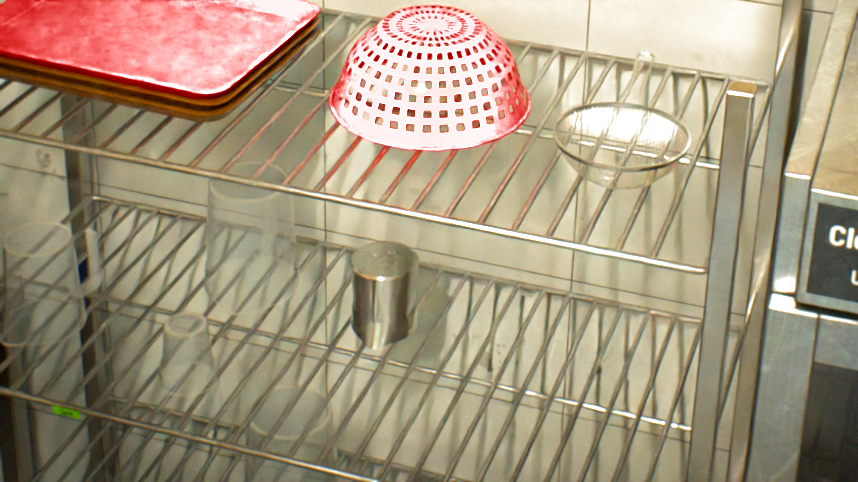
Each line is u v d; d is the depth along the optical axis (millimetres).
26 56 2030
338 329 2590
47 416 2864
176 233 2613
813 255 1660
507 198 2398
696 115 2251
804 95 2191
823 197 1632
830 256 1655
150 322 2704
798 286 1680
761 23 2169
